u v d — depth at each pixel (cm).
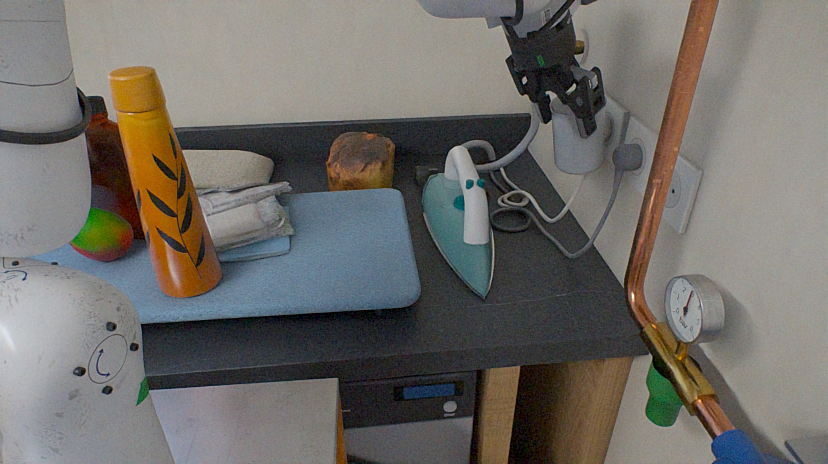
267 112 117.1
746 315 56.8
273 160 120.8
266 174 111.1
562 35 62.0
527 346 73.6
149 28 106.0
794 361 50.7
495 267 87.9
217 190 92.6
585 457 93.1
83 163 32.2
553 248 92.5
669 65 67.8
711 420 49.9
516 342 73.6
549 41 61.8
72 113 30.7
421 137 122.0
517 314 78.4
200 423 62.4
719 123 59.1
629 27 77.0
